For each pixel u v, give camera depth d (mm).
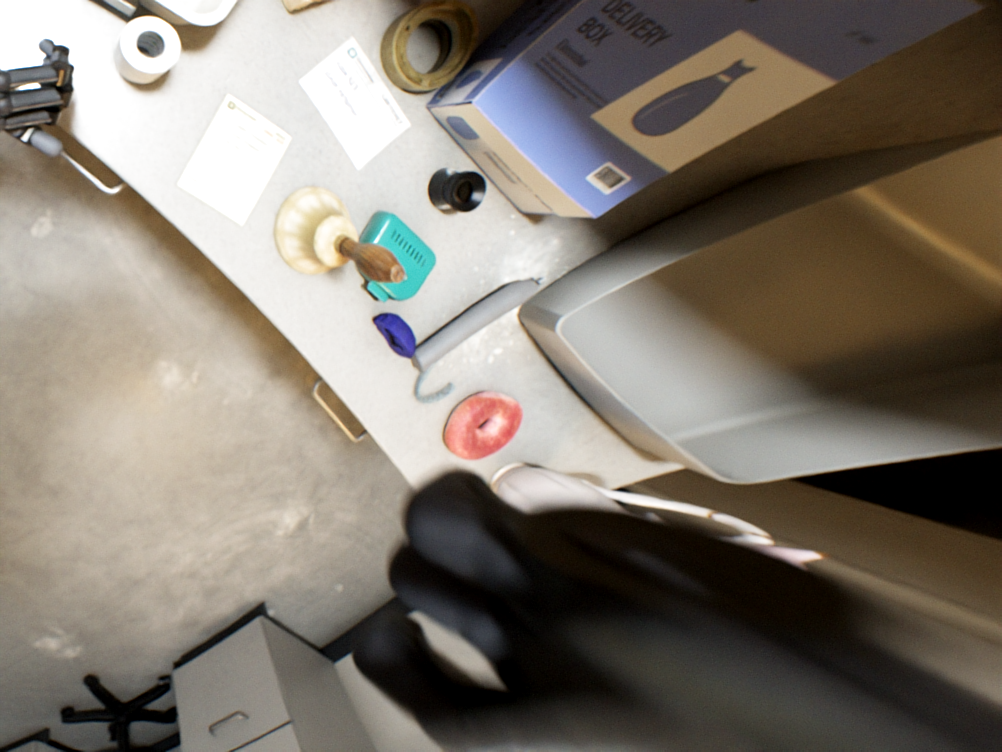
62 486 1642
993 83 384
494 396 477
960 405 440
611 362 464
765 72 332
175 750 2017
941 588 1036
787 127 392
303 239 431
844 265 423
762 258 422
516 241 432
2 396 1552
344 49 393
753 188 395
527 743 51
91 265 1399
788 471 448
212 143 441
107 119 445
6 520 1708
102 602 1810
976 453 1354
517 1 367
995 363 445
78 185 1330
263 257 473
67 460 1607
